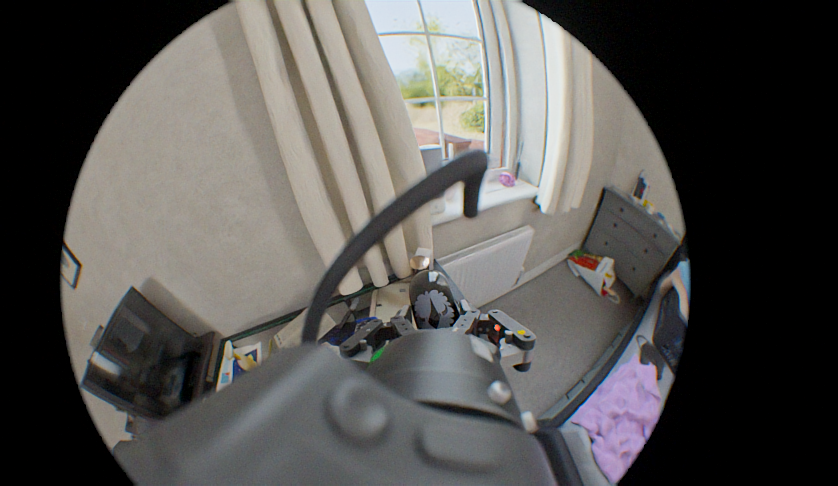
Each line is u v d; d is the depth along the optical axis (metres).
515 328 0.105
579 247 1.275
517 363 0.091
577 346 0.808
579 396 0.482
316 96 0.231
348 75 0.215
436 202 0.624
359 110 0.264
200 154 0.309
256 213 0.489
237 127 0.309
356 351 0.132
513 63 0.348
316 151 0.367
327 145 0.298
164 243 0.409
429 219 0.479
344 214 0.497
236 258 0.562
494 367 0.057
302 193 0.348
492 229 0.797
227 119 0.282
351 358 0.127
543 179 0.573
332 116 0.262
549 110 0.357
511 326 0.109
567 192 0.511
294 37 0.138
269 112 0.233
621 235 0.718
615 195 0.654
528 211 0.773
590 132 0.315
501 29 0.225
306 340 0.057
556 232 0.980
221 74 0.189
